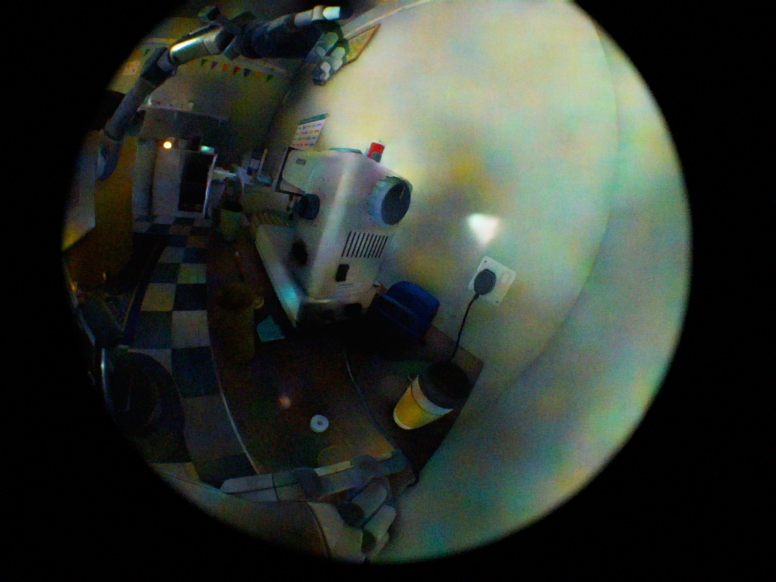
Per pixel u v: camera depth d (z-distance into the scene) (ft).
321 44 0.309
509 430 0.536
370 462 0.198
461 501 0.236
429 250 1.656
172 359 1.443
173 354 1.525
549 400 0.448
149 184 3.328
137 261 2.161
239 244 1.449
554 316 0.908
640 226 0.256
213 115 4.669
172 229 4.161
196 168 4.997
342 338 0.875
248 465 0.852
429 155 1.667
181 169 4.329
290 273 0.980
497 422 0.723
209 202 6.203
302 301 0.837
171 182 4.188
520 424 0.501
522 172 1.106
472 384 0.924
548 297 0.961
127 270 1.735
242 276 1.066
